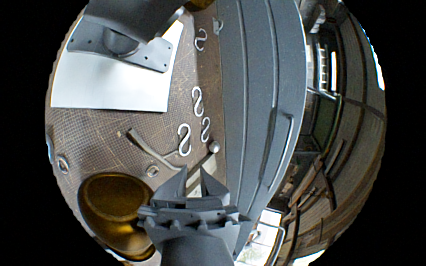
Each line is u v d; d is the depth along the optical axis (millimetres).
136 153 145
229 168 526
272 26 215
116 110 112
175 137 225
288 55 225
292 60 224
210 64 307
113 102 100
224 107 420
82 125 63
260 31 241
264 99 316
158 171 182
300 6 948
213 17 271
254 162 418
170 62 165
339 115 1669
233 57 327
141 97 138
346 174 925
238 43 297
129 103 122
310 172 2320
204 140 325
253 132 378
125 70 107
